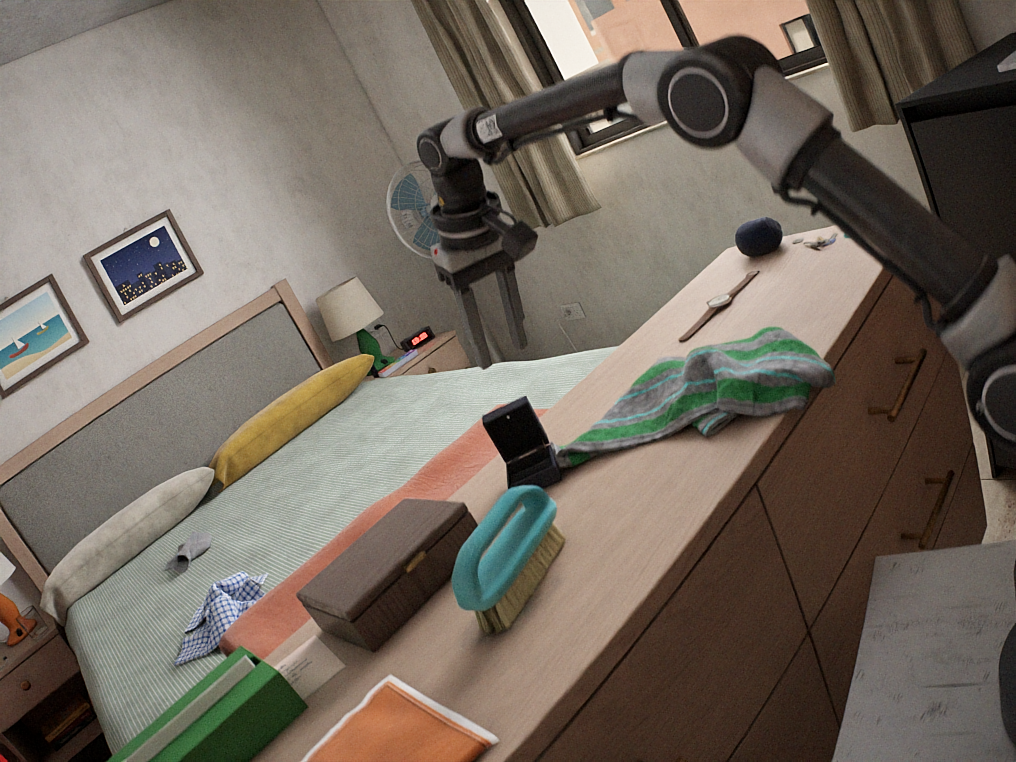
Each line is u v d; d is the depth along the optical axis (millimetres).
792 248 1189
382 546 760
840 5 1598
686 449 760
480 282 3481
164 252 2636
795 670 734
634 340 1149
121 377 2520
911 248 369
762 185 2220
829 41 1662
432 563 735
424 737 524
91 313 2454
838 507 806
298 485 1964
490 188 3074
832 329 842
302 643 759
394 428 2022
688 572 612
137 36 2563
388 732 547
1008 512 1356
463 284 705
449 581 743
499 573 632
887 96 1652
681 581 605
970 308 351
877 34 1578
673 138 2345
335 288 3055
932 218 366
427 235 3065
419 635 675
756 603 685
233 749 585
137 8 2520
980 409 363
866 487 860
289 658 739
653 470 755
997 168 1096
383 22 2916
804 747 750
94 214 2467
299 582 1228
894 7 1505
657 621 588
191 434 2618
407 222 3126
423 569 727
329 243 3112
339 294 2873
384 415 2187
